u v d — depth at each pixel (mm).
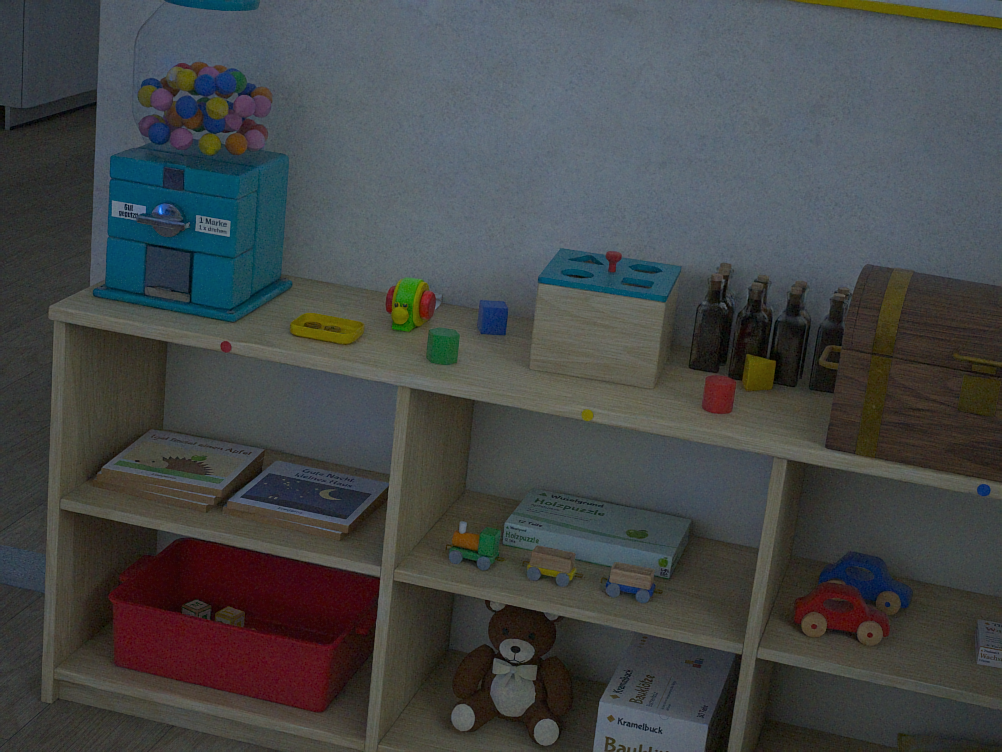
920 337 2303
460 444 2807
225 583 2984
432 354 2531
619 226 2716
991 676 2458
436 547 2664
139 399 2890
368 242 2825
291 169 2827
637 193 2696
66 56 6605
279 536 2644
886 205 2608
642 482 2806
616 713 2590
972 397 2303
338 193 2817
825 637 2518
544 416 2819
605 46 2652
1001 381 2290
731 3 2590
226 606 2992
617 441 2799
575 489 2838
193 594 3003
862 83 2573
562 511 2747
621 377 2530
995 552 2693
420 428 2579
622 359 2523
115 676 2768
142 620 2754
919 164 2582
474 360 2567
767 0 2576
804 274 2664
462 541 2615
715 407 2457
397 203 2797
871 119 2582
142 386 2892
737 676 2850
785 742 2790
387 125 2768
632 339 2513
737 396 2538
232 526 2660
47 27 6441
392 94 2753
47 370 4172
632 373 2526
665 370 2614
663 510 2809
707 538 2800
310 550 2610
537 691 2734
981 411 2304
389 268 2828
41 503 3478
